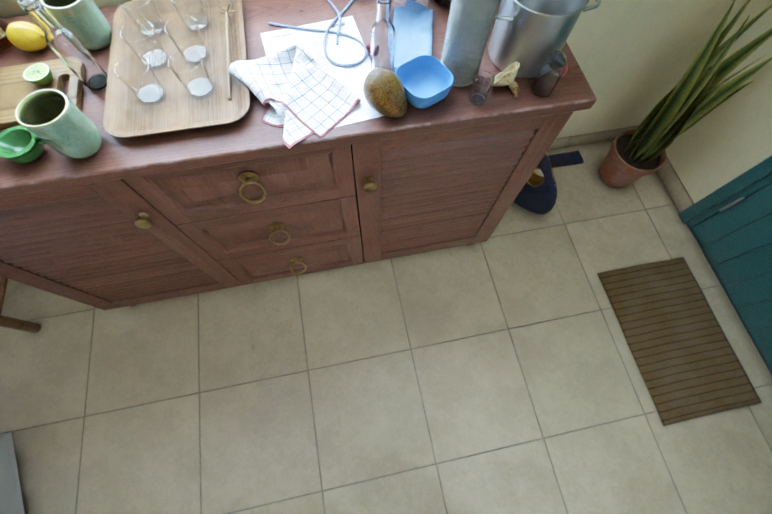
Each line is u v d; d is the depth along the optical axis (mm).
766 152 1299
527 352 1426
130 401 1329
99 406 1320
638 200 1695
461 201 1125
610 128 1730
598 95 1491
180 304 1464
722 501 1255
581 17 1132
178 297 1475
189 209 875
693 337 1456
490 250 1584
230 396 1342
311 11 834
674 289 1529
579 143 1784
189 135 698
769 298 1373
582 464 1287
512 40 708
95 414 1312
